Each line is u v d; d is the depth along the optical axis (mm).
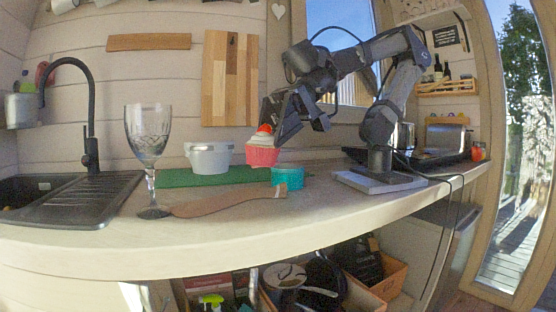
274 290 748
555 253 315
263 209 349
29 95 350
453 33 951
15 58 323
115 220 257
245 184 517
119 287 205
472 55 874
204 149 576
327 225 298
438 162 648
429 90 1131
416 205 406
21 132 424
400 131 723
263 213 331
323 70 451
